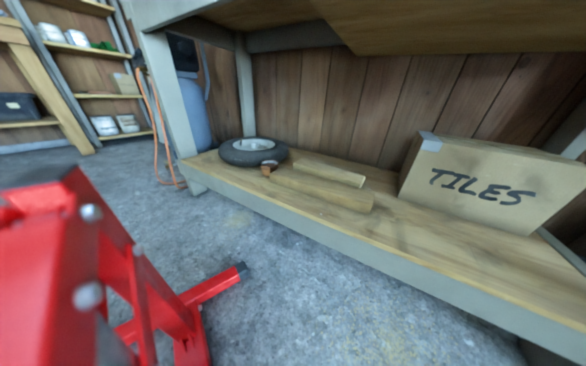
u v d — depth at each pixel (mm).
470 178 431
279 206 527
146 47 545
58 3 1244
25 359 75
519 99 499
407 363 353
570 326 249
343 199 489
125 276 200
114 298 430
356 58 684
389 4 287
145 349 157
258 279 513
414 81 619
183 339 330
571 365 291
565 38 333
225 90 1160
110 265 184
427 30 370
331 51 721
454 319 434
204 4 351
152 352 166
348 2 292
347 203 489
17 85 1235
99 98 1642
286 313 433
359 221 446
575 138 419
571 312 255
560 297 278
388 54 579
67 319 95
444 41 419
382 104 710
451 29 353
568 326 250
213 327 394
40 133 1397
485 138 582
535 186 369
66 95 1292
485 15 288
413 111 663
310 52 767
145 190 919
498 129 554
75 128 1253
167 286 295
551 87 457
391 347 377
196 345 335
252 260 572
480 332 408
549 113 479
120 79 1549
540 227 488
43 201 130
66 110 1188
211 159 791
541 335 282
